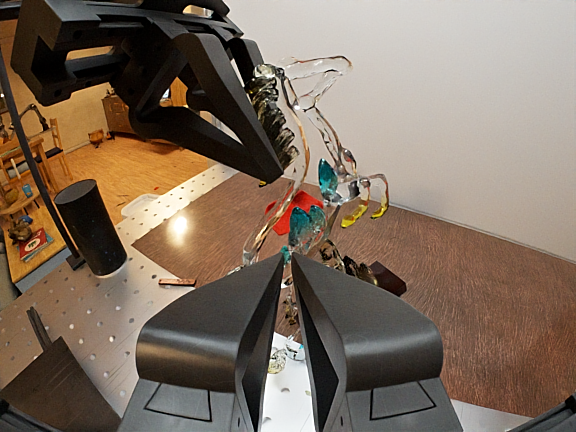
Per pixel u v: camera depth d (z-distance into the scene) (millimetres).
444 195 628
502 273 468
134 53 79
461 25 393
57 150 2477
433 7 401
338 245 573
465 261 512
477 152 524
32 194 1350
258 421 60
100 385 283
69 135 3798
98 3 61
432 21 422
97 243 433
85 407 230
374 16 479
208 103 139
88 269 491
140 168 2907
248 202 727
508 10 316
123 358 331
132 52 83
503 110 439
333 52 579
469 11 365
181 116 105
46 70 54
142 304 428
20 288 826
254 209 697
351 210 691
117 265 488
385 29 486
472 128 504
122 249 509
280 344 377
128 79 86
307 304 74
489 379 283
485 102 455
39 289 420
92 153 3656
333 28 542
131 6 77
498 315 380
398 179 678
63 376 258
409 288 461
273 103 136
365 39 523
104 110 4176
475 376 294
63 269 482
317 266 88
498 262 499
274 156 121
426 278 480
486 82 431
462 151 545
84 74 70
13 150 1824
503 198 536
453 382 294
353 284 67
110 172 2871
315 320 63
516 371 280
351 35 532
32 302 386
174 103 2963
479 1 340
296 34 594
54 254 985
